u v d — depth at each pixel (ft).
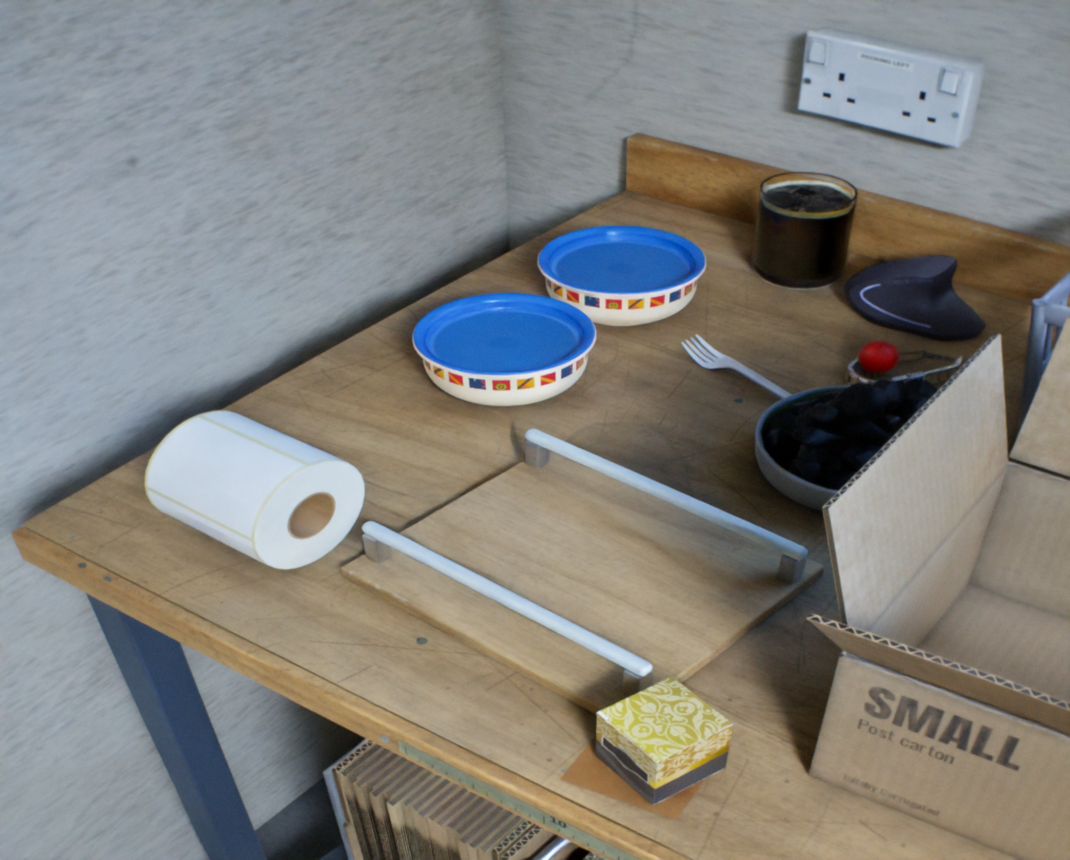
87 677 4.529
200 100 3.588
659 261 3.858
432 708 2.770
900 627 2.595
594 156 4.543
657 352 3.741
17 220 3.352
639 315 3.737
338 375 3.674
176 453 2.982
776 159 4.144
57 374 3.741
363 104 4.080
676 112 4.222
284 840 5.886
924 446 2.328
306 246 4.244
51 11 3.071
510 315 3.642
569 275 3.801
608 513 3.166
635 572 3.013
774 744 2.688
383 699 2.789
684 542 3.087
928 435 2.329
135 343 3.908
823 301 3.945
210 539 3.170
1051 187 3.684
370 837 4.071
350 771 3.863
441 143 4.464
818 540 3.145
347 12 3.809
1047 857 2.413
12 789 4.516
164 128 3.550
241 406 3.572
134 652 3.568
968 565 2.886
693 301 3.945
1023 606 2.954
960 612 2.942
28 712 4.385
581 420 3.504
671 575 3.005
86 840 4.995
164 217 3.729
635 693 2.719
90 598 3.473
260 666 2.885
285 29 3.670
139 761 5.003
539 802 2.593
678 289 3.722
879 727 2.396
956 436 2.433
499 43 4.399
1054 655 2.841
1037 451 2.657
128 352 3.906
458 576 2.865
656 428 3.475
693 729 2.509
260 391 3.623
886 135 3.864
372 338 3.812
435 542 3.096
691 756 2.515
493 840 3.679
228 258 4.011
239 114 3.725
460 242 4.845
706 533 3.109
